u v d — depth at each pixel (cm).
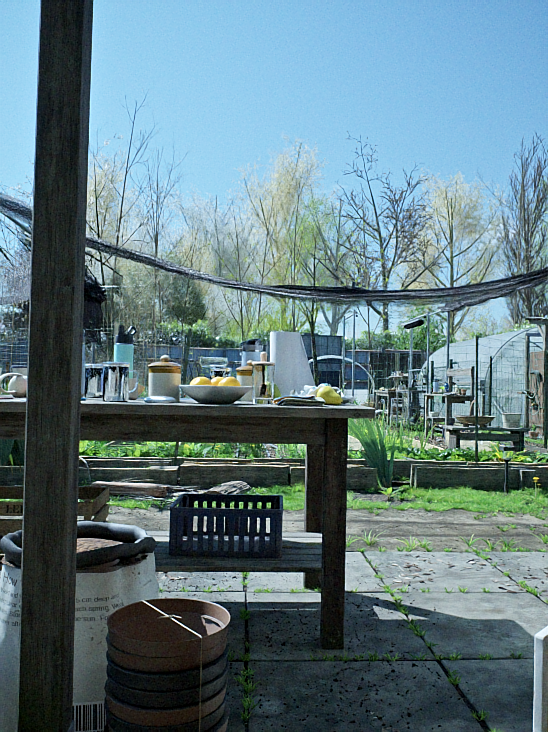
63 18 123.3
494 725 160.1
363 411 202.8
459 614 239.0
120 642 113.1
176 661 111.3
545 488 549.1
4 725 136.8
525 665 195.2
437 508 436.2
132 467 523.2
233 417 207.0
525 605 250.5
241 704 168.3
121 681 112.9
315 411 201.9
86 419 204.2
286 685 179.5
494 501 457.9
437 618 233.6
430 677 186.3
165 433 205.6
